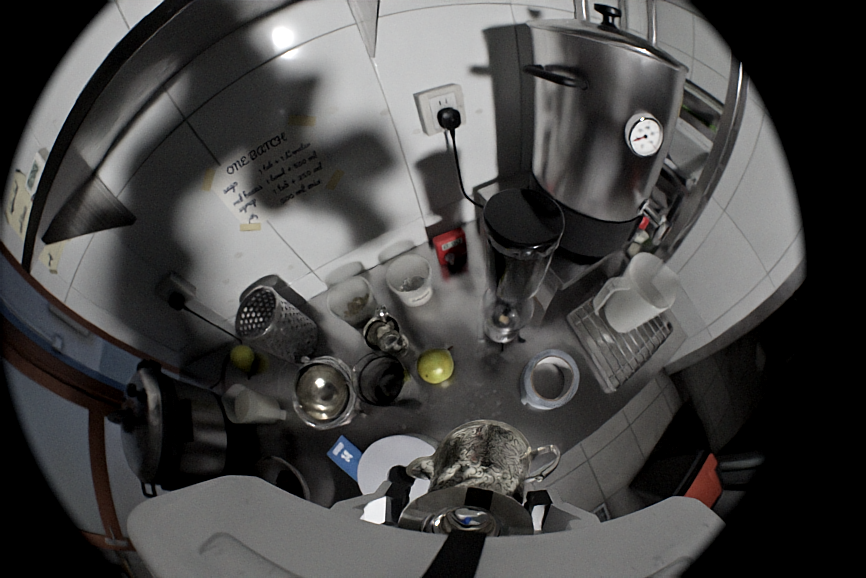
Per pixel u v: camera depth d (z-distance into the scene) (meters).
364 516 0.075
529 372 0.400
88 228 0.172
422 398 0.472
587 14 0.205
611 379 0.367
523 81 0.380
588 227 0.328
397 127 0.408
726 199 0.290
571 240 0.373
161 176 0.280
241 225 0.435
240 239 0.459
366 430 0.463
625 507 0.544
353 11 0.209
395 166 0.473
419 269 0.589
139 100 0.140
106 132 0.118
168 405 0.343
